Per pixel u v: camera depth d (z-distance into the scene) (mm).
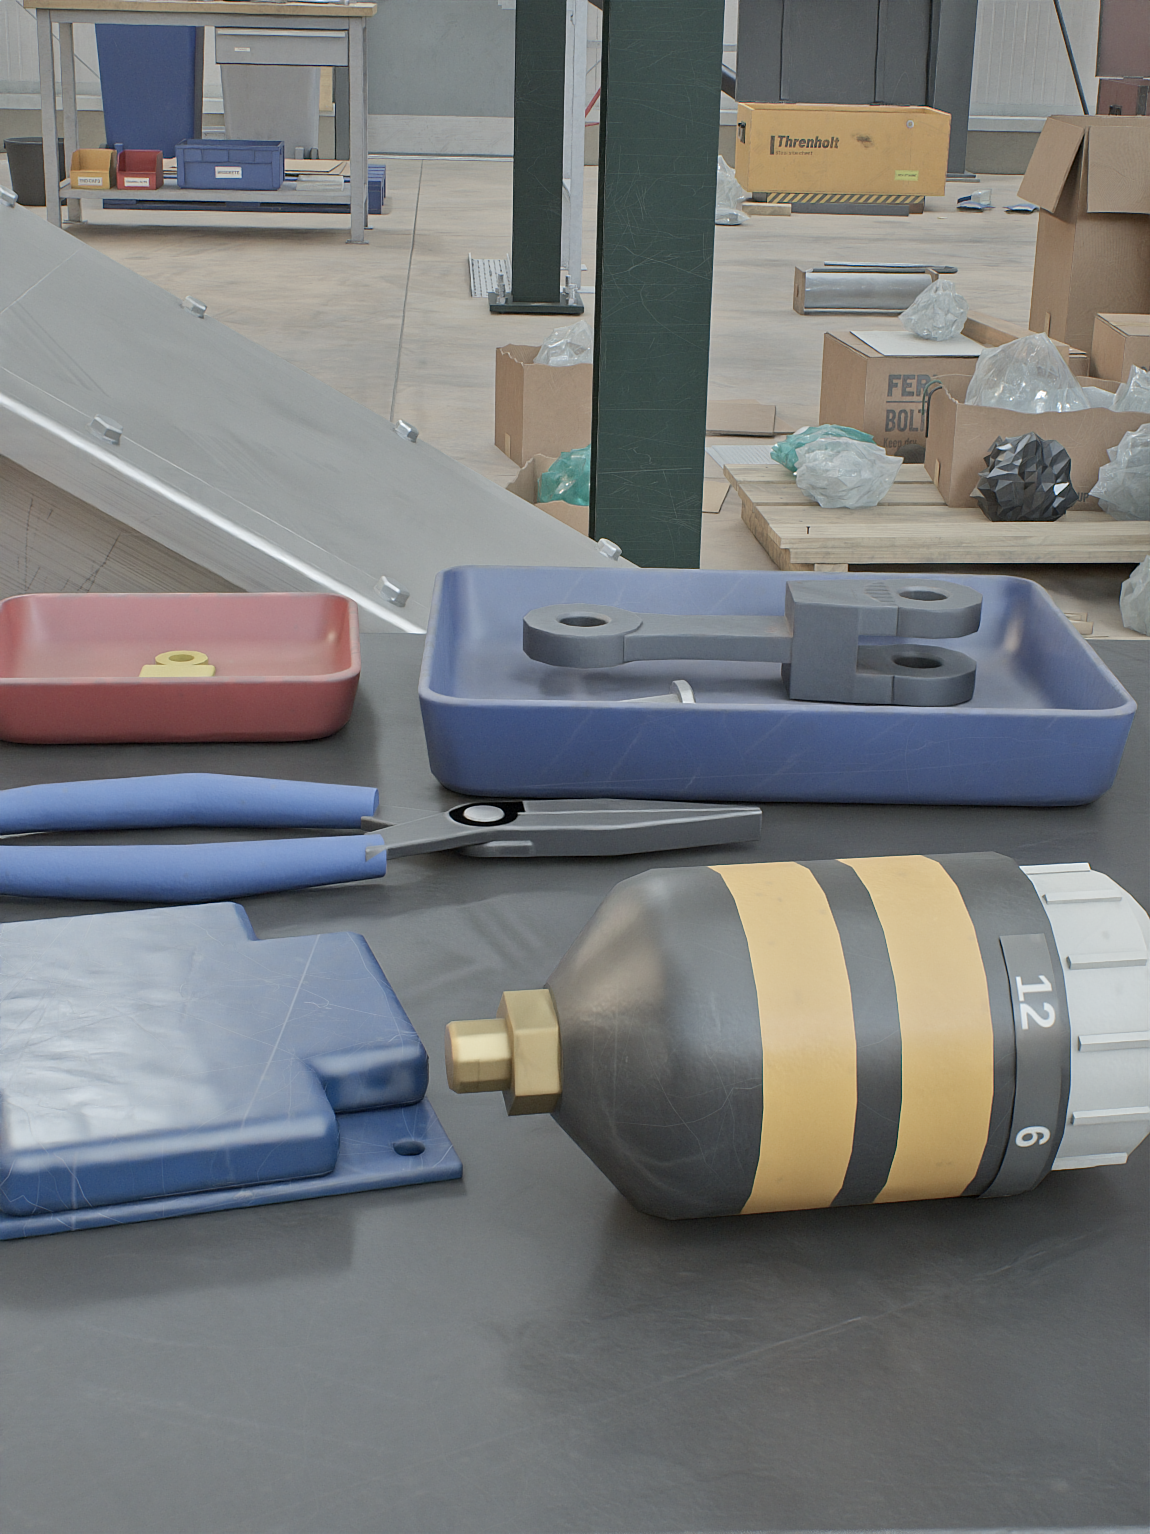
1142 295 5575
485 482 1344
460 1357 362
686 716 586
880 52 10850
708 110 3031
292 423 1191
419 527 1145
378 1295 378
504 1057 389
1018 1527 326
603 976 384
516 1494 330
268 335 6683
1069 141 5536
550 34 6967
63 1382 353
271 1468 334
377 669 708
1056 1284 386
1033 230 9914
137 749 631
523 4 6933
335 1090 424
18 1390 350
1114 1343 370
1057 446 4108
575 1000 386
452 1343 365
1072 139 5513
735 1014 373
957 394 4562
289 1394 351
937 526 4052
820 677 674
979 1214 407
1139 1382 360
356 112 8678
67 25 8986
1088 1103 391
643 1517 326
